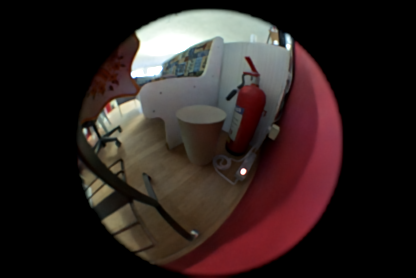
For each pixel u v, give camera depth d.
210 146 0.347
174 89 0.329
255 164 0.451
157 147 0.518
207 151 0.364
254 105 0.301
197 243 0.132
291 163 0.100
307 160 0.056
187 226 0.205
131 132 0.630
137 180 0.309
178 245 0.123
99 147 0.266
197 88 0.426
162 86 0.274
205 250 0.078
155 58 1.987
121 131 0.609
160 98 0.302
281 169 0.130
